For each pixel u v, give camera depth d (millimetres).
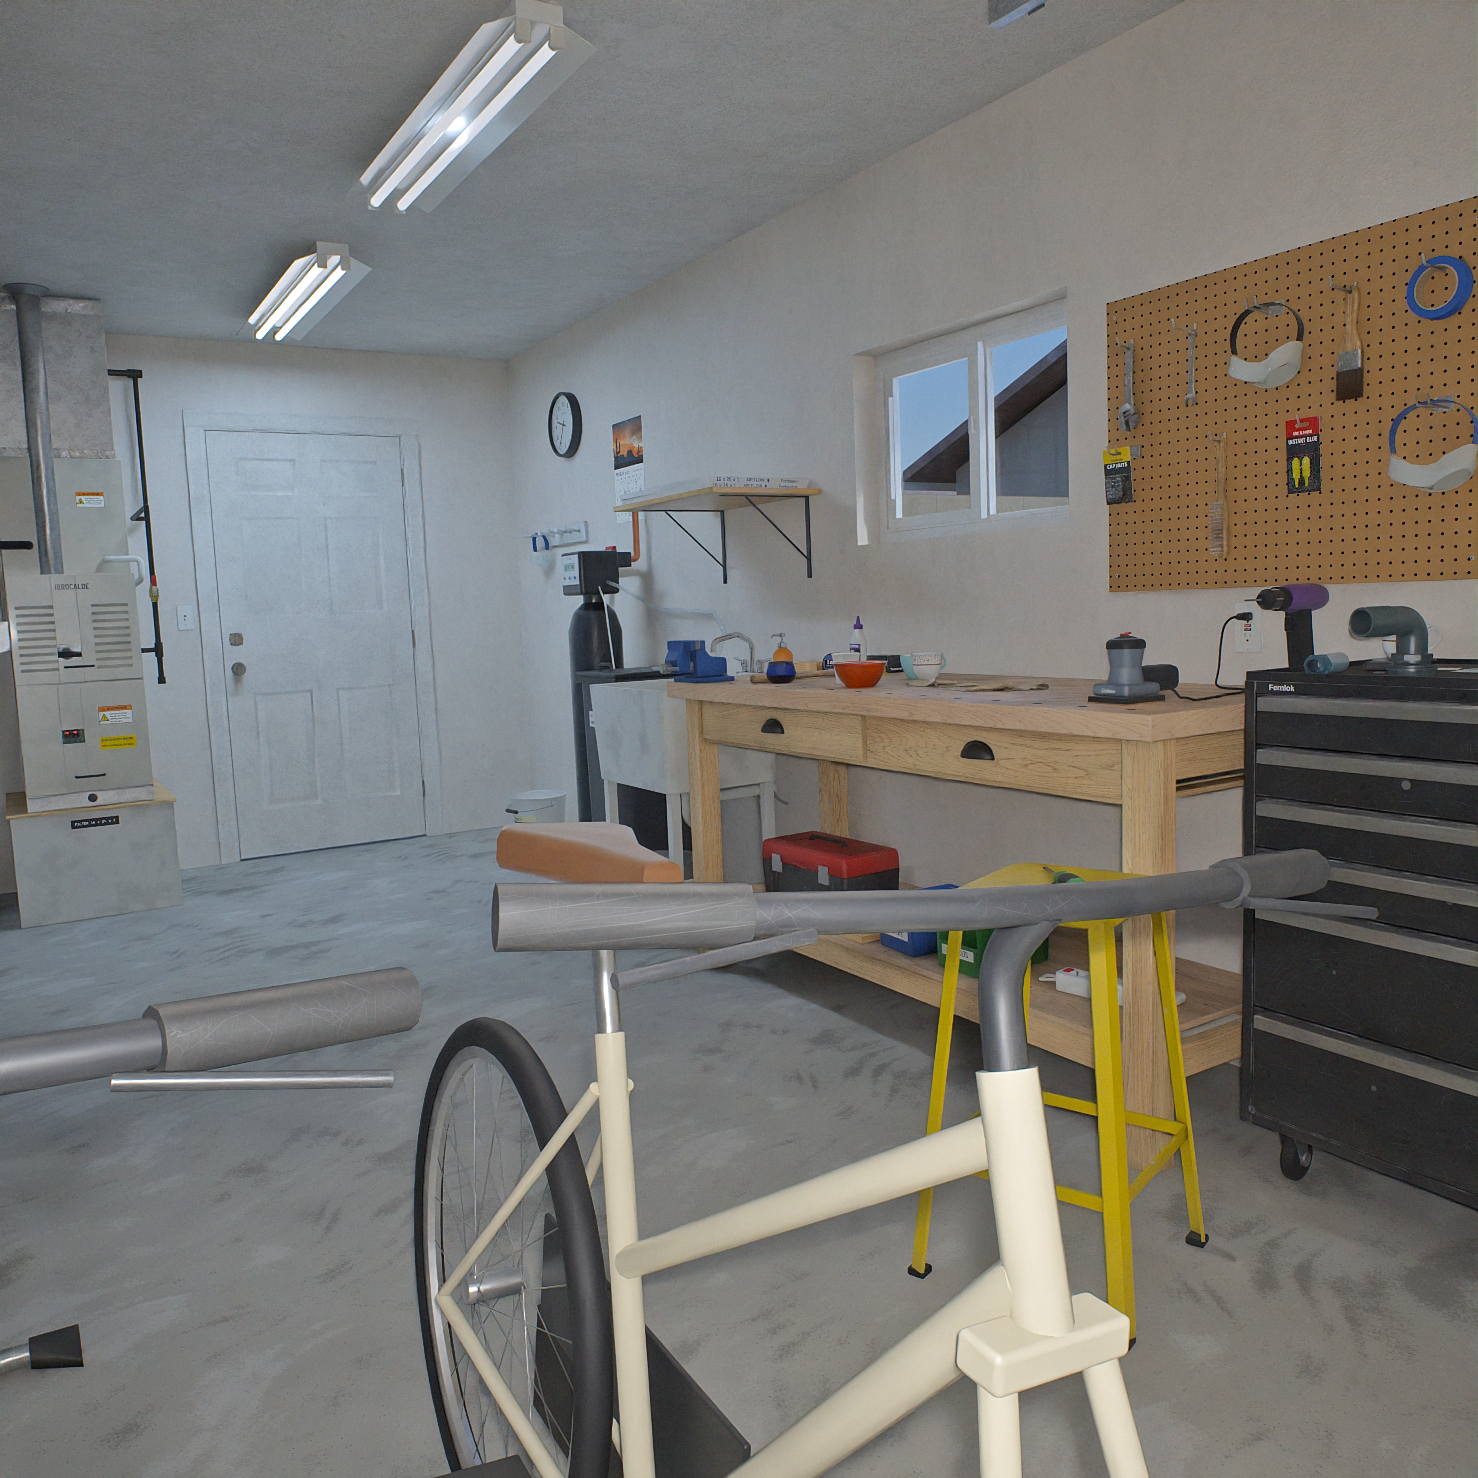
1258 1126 2488
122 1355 1848
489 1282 1432
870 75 2999
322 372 5763
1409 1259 1970
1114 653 2372
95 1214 2303
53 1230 2245
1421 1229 2060
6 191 3515
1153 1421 1613
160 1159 2536
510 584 6342
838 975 3622
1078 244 2989
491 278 4693
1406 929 1944
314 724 5867
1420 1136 1952
